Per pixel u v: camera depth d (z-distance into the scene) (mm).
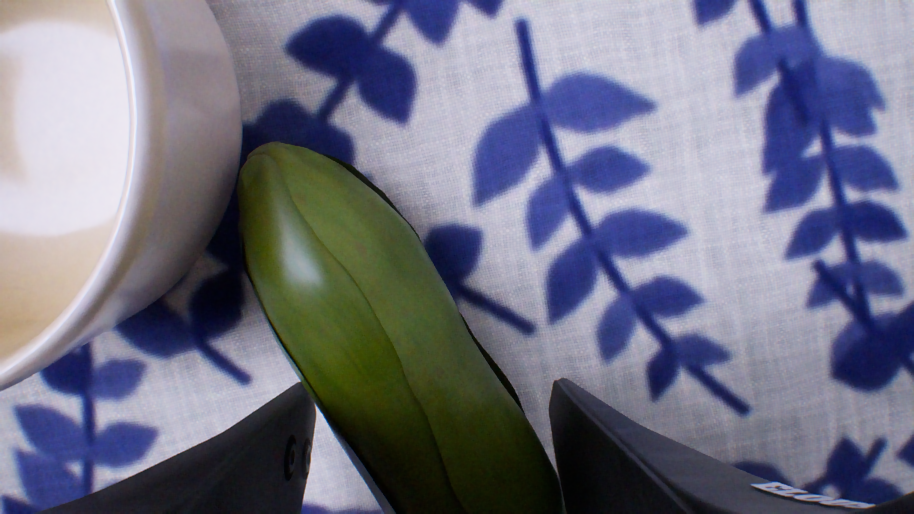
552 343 159
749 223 156
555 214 154
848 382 162
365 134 151
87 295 92
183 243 115
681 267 157
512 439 130
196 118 105
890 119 153
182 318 156
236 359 157
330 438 161
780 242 156
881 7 149
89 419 159
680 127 152
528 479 130
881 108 152
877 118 153
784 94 151
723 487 79
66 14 138
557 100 150
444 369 122
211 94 113
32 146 143
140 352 157
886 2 149
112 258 92
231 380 158
